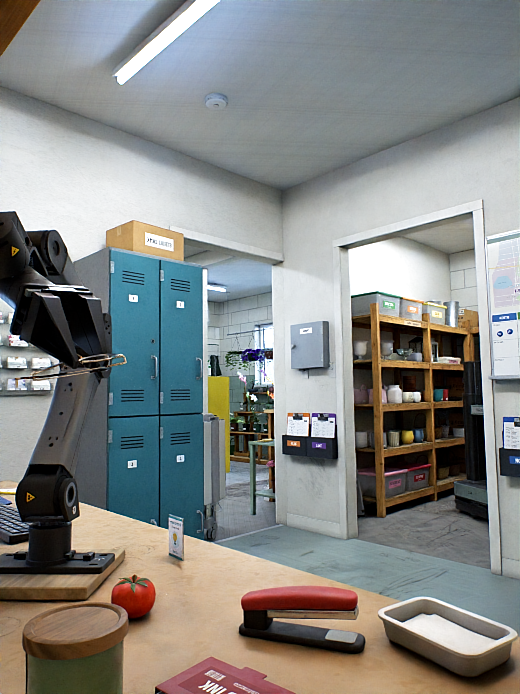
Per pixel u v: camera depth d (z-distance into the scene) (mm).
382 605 701
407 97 2966
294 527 4007
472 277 6135
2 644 603
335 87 2861
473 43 2507
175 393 2891
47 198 2930
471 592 2659
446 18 2336
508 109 3011
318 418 3890
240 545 3563
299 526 3972
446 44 2513
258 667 546
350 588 765
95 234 3119
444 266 6252
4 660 565
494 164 3054
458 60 2636
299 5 2248
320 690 501
